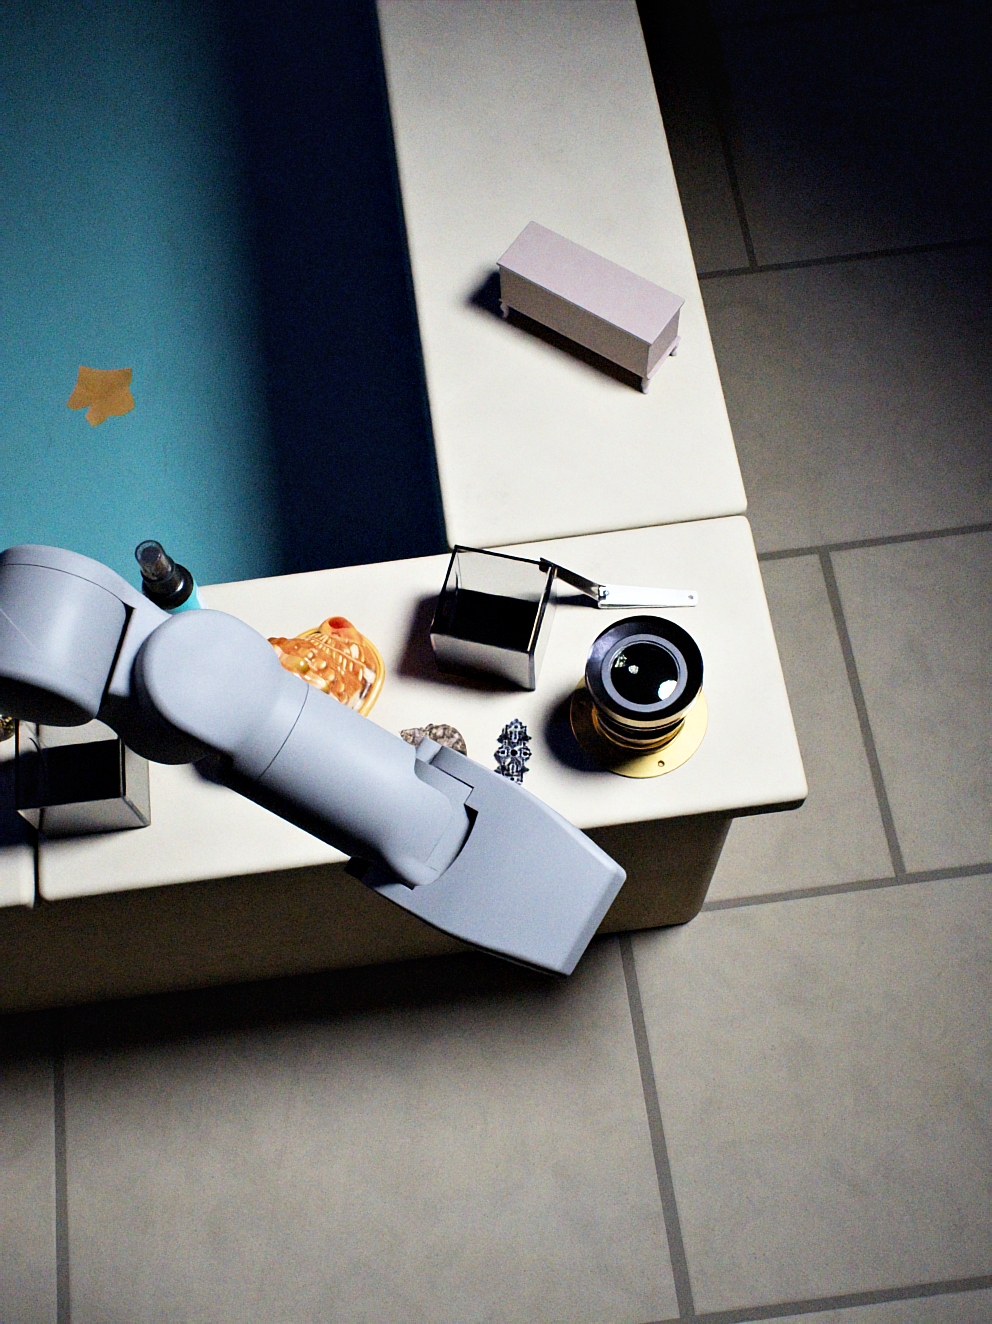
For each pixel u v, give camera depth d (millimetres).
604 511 1279
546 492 1288
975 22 2139
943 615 1797
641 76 1456
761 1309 1521
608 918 1598
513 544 1281
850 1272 1530
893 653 1781
